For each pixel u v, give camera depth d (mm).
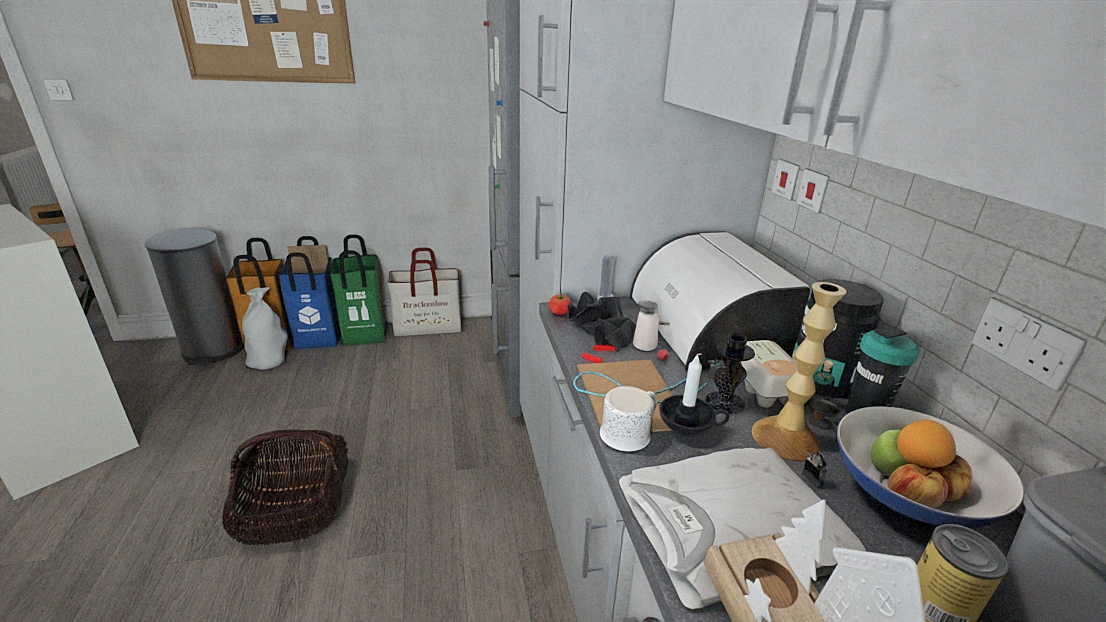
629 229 1425
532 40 1500
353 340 2966
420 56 2644
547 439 1717
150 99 2476
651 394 977
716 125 1350
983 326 887
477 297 3279
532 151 1619
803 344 903
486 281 3263
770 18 869
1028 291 823
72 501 1943
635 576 1088
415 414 2462
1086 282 748
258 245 2871
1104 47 445
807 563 643
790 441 951
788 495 834
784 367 1063
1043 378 803
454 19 2606
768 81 886
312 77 2573
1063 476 638
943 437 800
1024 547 631
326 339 2931
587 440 1209
